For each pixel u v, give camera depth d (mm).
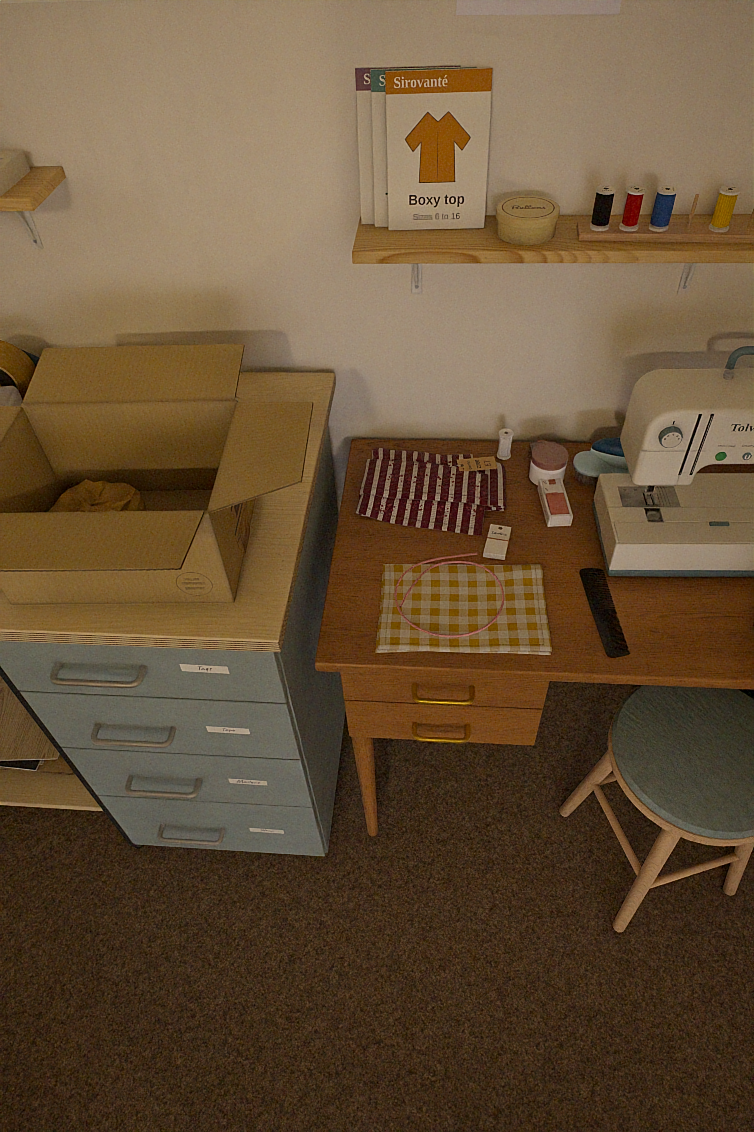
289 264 1214
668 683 1052
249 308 1279
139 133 1081
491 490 1304
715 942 1489
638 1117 1302
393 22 957
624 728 1302
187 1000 1456
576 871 1596
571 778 1742
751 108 998
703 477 1205
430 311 1258
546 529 1253
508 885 1582
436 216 1086
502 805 1704
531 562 1203
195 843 1460
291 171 1105
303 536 1076
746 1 913
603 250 1032
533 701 1160
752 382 1008
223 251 1206
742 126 1015
